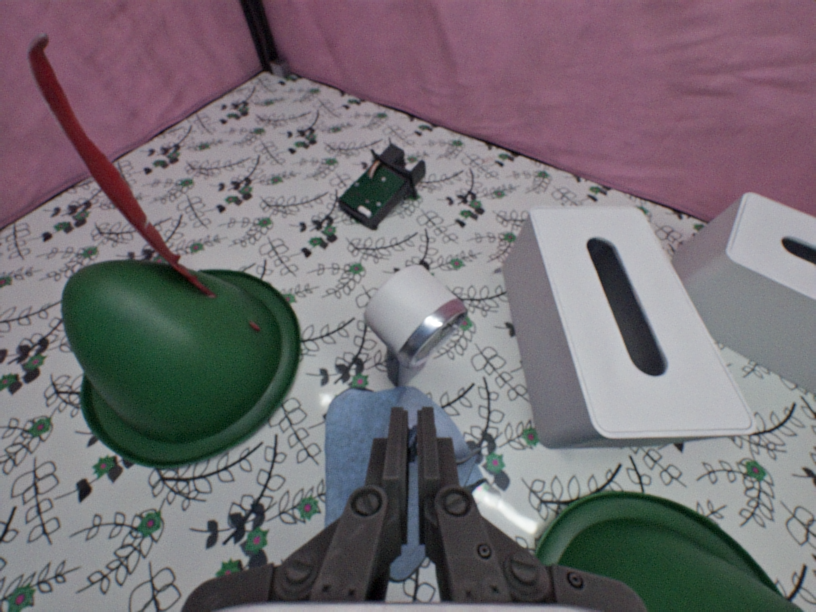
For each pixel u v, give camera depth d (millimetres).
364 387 368
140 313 279
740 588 224
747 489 328
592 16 410
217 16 591
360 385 369
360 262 458
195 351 300
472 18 475
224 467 323
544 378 328
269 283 422
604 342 283
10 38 403
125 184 311
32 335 387
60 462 321
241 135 598
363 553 78
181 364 294
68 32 441
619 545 273
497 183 553
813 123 382
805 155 405
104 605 269
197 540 293
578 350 278
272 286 419
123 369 278
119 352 274
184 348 295
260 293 422
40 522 296
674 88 420
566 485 325
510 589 75
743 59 373
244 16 638
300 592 75
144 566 282
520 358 392
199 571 282
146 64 531
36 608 267
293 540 295
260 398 353
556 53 458
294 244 471
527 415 358
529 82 503
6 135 435
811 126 384
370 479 107
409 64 578
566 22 427
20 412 343
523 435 347
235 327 332
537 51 468
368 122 632
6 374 363
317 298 426
